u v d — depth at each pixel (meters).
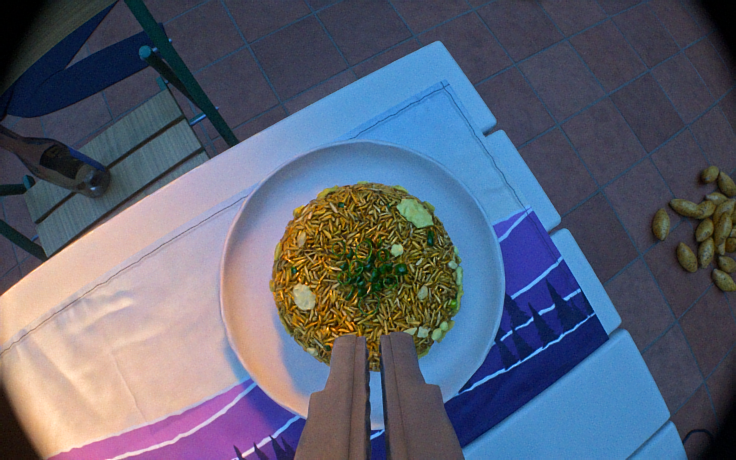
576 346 0.268
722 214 0.991
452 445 0.066
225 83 1.064
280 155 0.282
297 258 0.212
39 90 1.029
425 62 0.302
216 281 0.263
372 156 0.271
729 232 0.965
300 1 1.125
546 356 0.265
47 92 1.027
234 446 0.245
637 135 1.104
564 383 0.264
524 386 0.261
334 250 0.215
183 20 1.097
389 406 0.081
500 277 0.248
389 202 0.220
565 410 0.260
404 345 0.110
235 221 0.246
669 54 1.173
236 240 0.252
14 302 0.252
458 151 0.289
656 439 0.260
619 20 1.182
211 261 0.266
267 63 1.081
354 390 0.088
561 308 0.272
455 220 0.271
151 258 0.264
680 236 1.055
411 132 0.290
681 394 0.971
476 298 0.262
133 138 0.558
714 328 1.010
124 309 0.256
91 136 1.018
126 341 0.253
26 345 0.246
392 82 0.297
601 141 1.093
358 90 0.295
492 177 0.287
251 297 0.255
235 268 0.253
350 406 0.081
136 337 0.254
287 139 0.285
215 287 0.263
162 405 0.246
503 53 1.127
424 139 0.289
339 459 0.064
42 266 0.259
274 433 0.248
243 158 0.281
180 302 0.260
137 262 0.263
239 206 0.273
